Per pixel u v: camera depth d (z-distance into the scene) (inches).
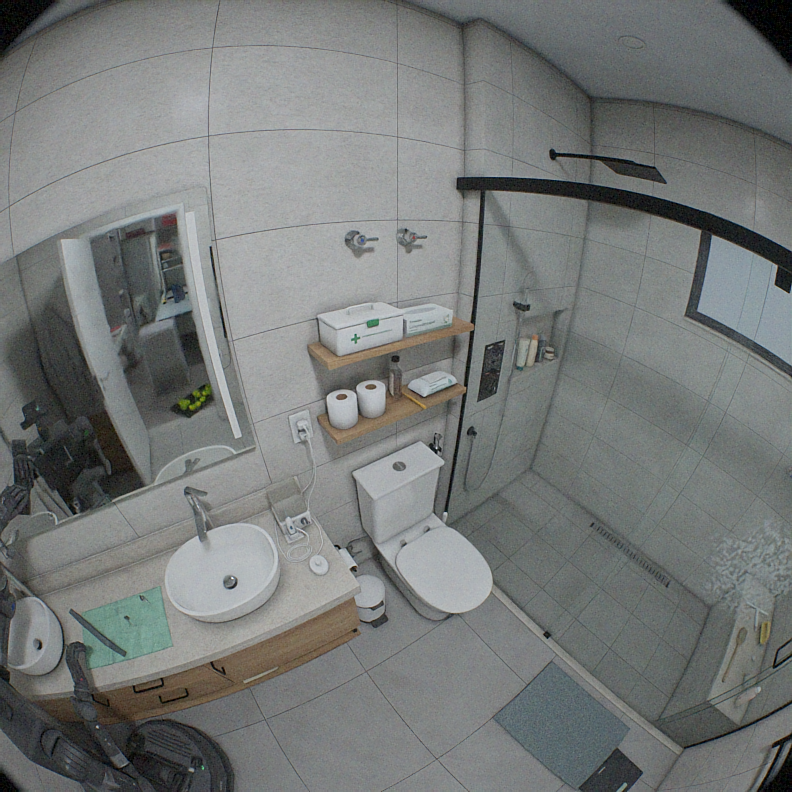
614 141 42.32
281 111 23.99
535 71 31.14
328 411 44.17
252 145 24.74
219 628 31.73
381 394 45.15
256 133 24.16
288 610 35.20
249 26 14.96
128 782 9.02
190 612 28.57
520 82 31.50
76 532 29.72
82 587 30.70
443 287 49.39
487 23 22.64
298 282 36.22
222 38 14.61
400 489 55.18
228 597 35.00
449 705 45.42
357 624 47.84
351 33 20.73
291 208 31.12
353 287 40.77
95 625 26.53
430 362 55.68
